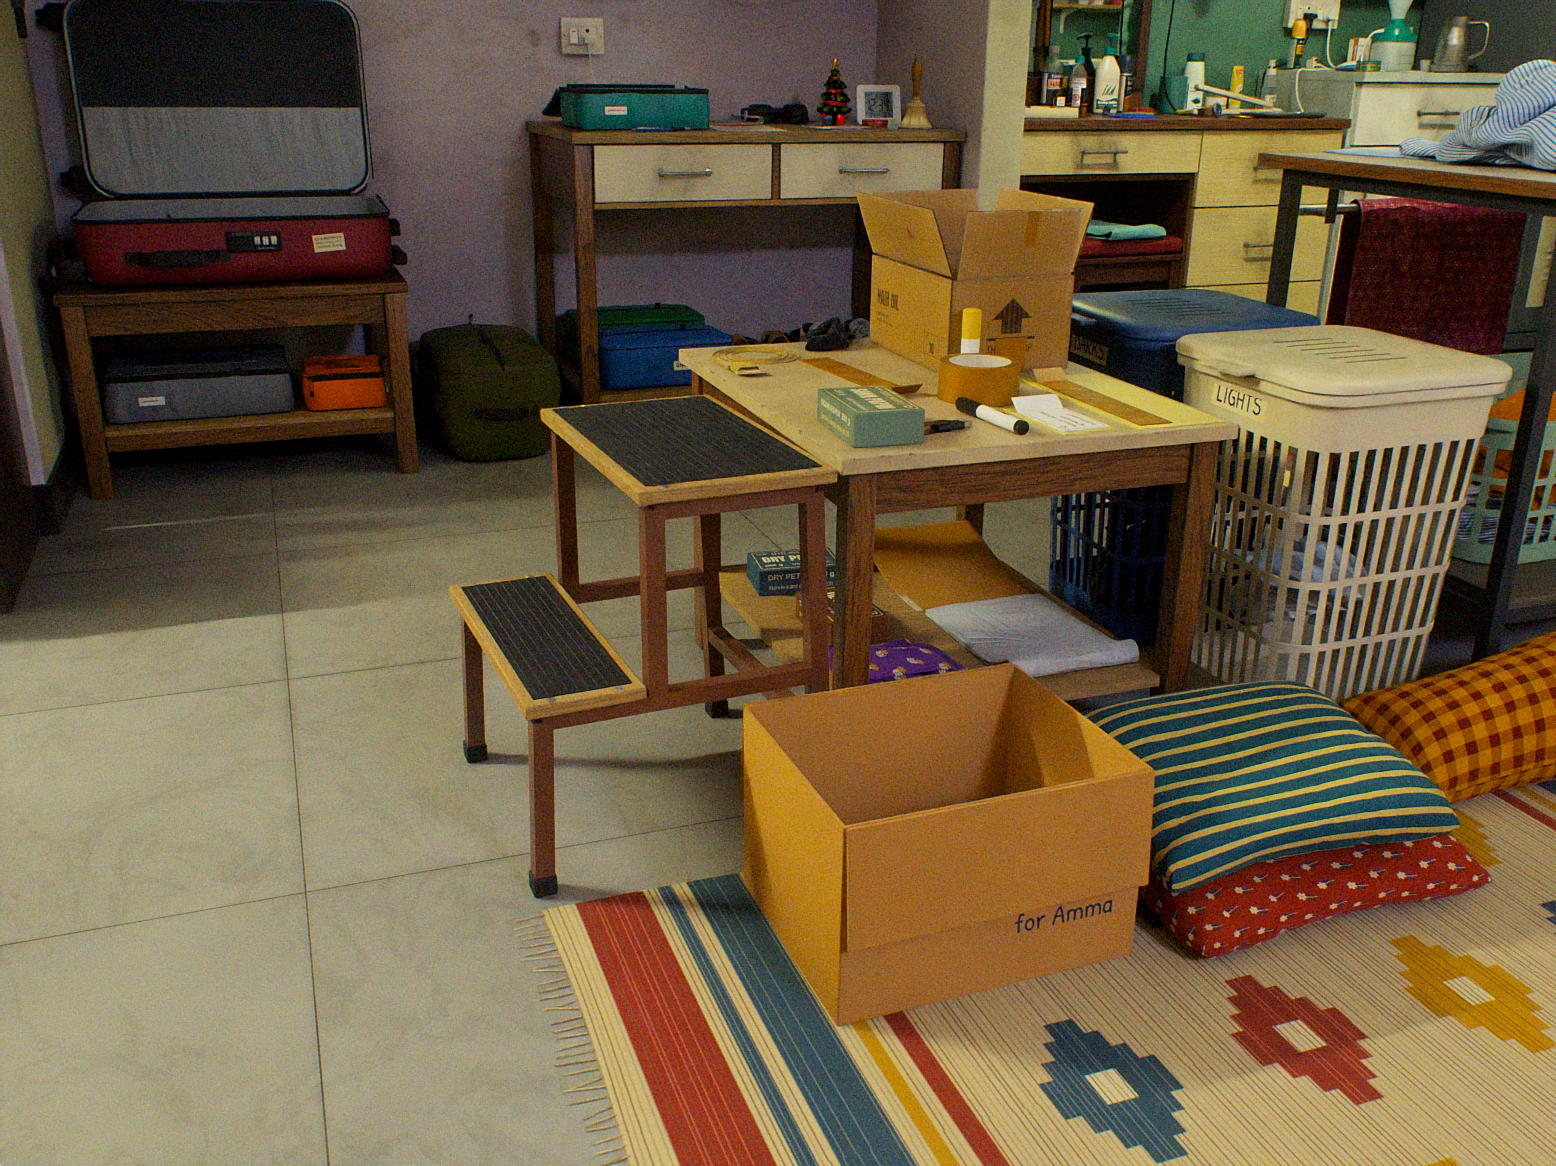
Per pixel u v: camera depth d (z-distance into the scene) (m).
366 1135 1.209
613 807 1.741
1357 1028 1.353
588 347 3.193
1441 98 3.902
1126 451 1.671
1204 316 2.115
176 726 1.934
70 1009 1.362
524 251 3.608
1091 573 2.337
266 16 3.128
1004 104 3.259
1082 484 1.665
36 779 1.789
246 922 1.501
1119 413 1.717
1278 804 1.483
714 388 2.004
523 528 2.759
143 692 2.034
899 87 3.486
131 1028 1.337
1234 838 1.452
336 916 1.514
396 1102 1.247
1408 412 1.757
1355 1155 1.196
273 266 2.875
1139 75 3.994
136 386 2.908
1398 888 1.510
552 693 1.486
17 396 2.594
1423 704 1.752
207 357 3.060
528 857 1.630
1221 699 1.664
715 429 1.662
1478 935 1.501
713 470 1.498
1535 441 1.911
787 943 1.457
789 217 3.824
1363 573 1.969
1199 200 3.742
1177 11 4.020
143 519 2.782
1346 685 1.906
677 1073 1.281
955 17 3.320
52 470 2.743
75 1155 1.183
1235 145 3.723
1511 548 1.964
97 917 1.507
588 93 3.054
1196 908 1.448
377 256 2.944
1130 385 1.883
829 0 3.664
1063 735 1.529
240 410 2.992
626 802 1.753
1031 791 1.336
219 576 2.486
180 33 3.171
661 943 1.469
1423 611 1.973
